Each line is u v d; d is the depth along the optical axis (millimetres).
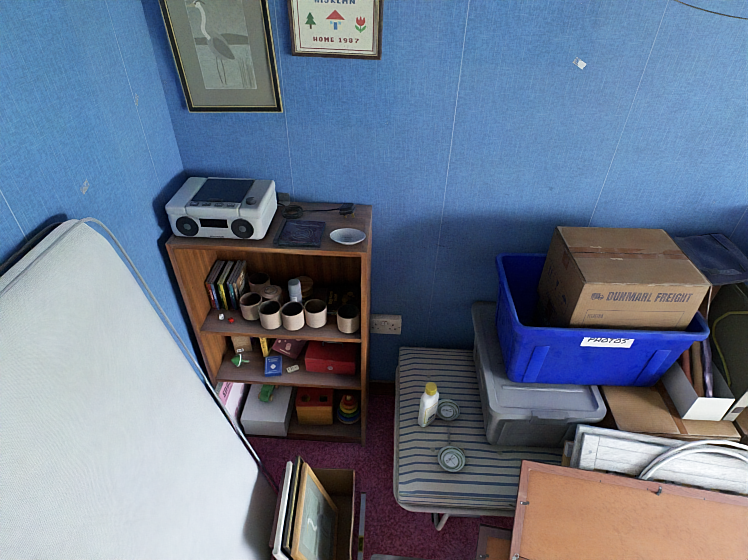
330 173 1511
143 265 1304
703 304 1283
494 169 1472
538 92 1312
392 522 1751
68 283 857
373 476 1901
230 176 1537
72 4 950
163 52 1293
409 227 1629
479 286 1785
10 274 776
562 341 1326
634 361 1379
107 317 946
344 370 1770
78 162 1005
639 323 1296
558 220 1579
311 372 1793
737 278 1358
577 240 1372
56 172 938
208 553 1205
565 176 1473
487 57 1260
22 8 819
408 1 1184
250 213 1299
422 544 1690
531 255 1565
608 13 1174
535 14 1186
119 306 985
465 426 1646
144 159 1280
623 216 1554
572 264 1292
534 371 1432
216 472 1296
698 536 1218
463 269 1736
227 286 1616
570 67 1264
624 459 1291
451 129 1396
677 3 1148
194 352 1689
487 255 1689
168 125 1407
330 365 1760
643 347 1326
